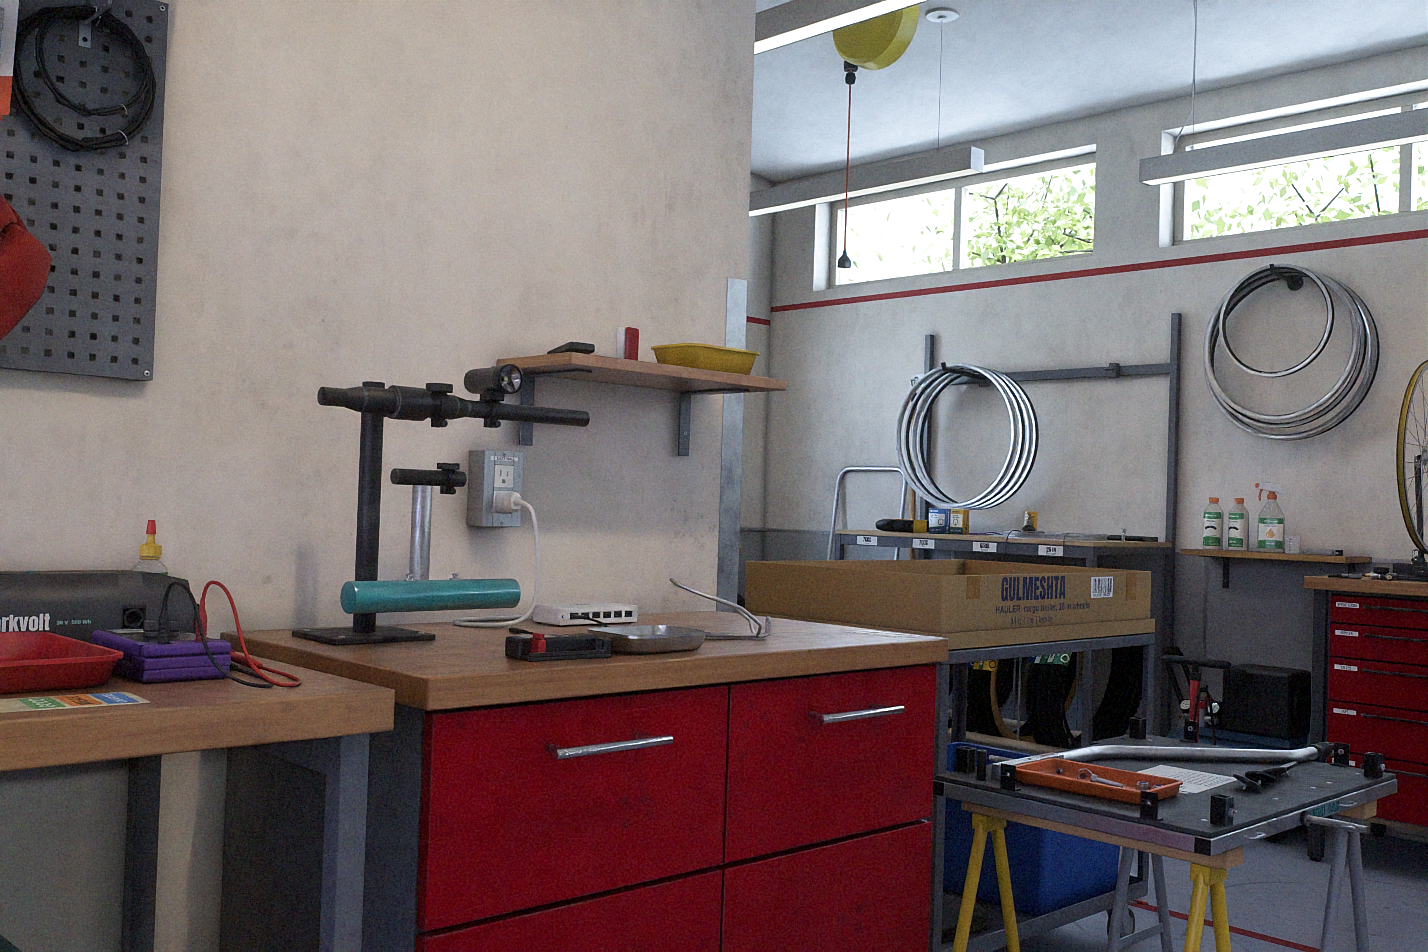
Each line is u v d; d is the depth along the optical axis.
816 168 6.701
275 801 1.617
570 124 2.148
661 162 2.284
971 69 5.281
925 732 1.949
